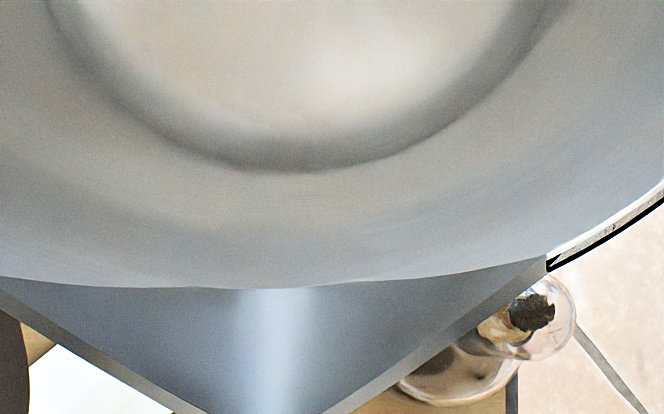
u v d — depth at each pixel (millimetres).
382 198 132
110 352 88
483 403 595
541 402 1431
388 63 217
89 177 126
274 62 216
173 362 91
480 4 218
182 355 93
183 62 215
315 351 95
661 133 101
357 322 96
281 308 100
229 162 206
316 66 216
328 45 216
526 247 92
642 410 1487
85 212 114
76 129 154
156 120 209
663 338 1511
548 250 87
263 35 216
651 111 110
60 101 165
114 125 180
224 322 98
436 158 160
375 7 217
